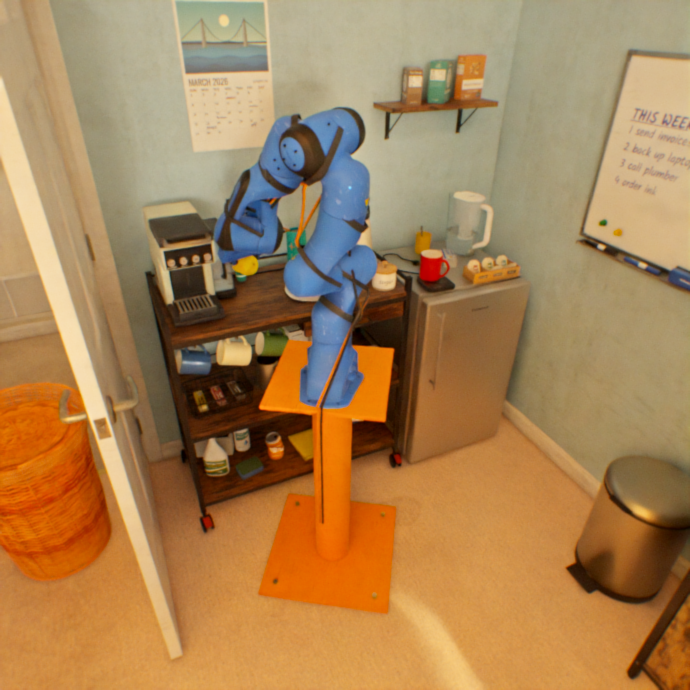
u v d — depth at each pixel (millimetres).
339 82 1840
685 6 1455
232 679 1578
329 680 1578
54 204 1070
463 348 2033
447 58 1959
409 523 2063
